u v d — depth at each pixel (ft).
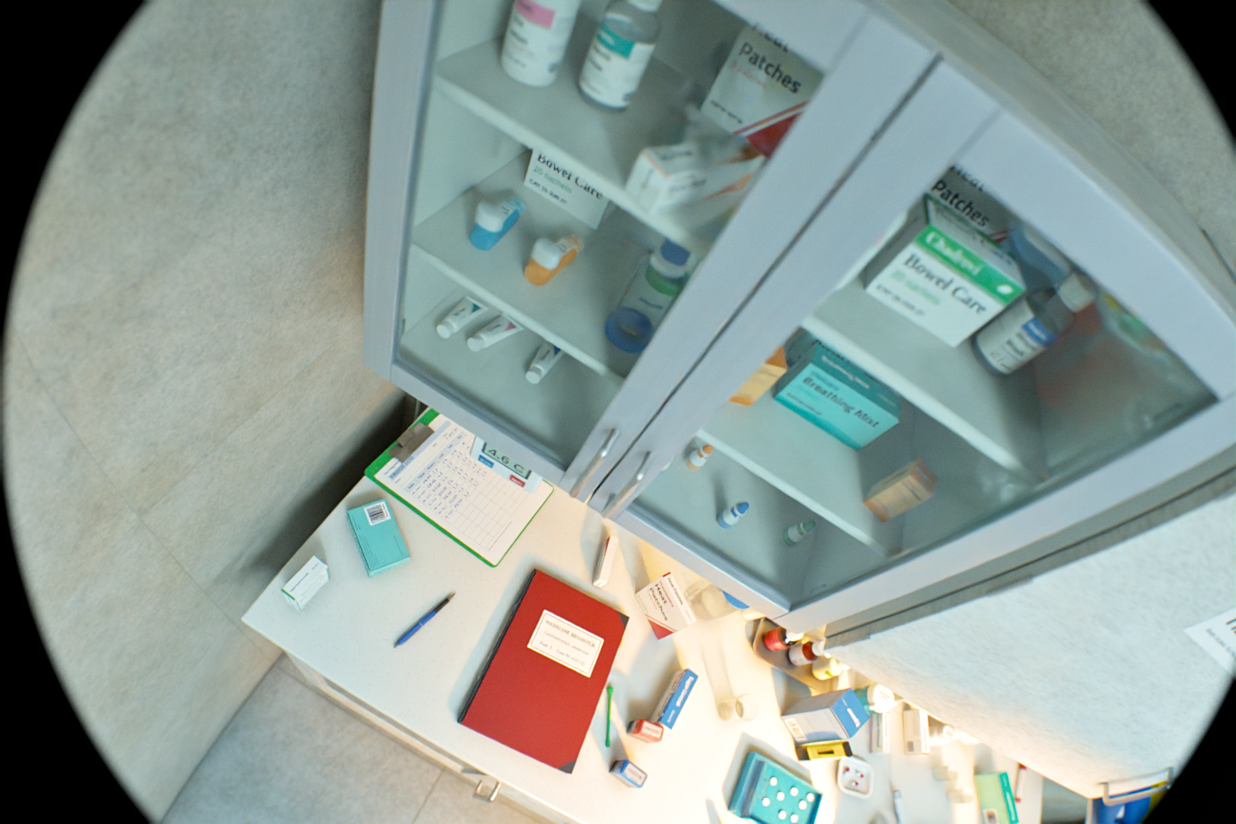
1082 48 1.488
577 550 3.859
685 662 3.736
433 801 5.001
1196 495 1.258
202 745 4.214
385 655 3.052
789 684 3.944
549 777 3.045
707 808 3.272
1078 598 1.612
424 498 3.609
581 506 4.050
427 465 3.735
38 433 1.358
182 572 2.619
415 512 3.546
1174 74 1.391
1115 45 1.435
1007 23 1.539
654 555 4.075
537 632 3.388
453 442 3.899
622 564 3.937
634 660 3.609
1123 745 2.087
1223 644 1.477
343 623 3.049
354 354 3.170
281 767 4.635
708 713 3.606
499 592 3.502
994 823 3.821
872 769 3.766
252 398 2.436
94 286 1.337
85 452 1.605
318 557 3.176
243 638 3.945
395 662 3.054
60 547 1.653
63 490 1.568
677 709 3.344
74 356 1.383
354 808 4.705
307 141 1.832
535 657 3.306
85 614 1.953
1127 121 1.561
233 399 2.298
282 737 4.771
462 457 3.867
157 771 3.433
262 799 4.426
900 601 2.154
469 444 3.940
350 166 2.141
